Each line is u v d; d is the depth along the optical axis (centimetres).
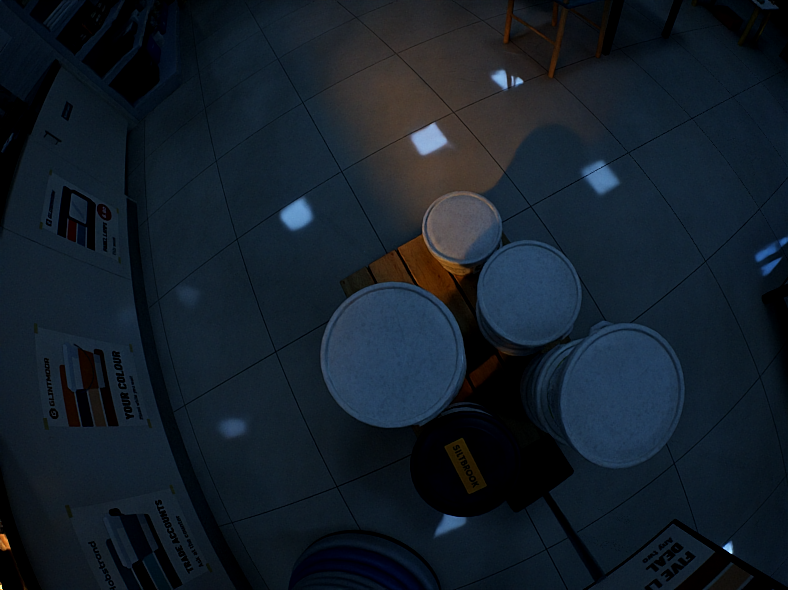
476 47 159.5
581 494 103.7
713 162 118.2
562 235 127.6
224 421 138.2
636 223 121.8
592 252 123.5
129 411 118.0
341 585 84.2
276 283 147.8
